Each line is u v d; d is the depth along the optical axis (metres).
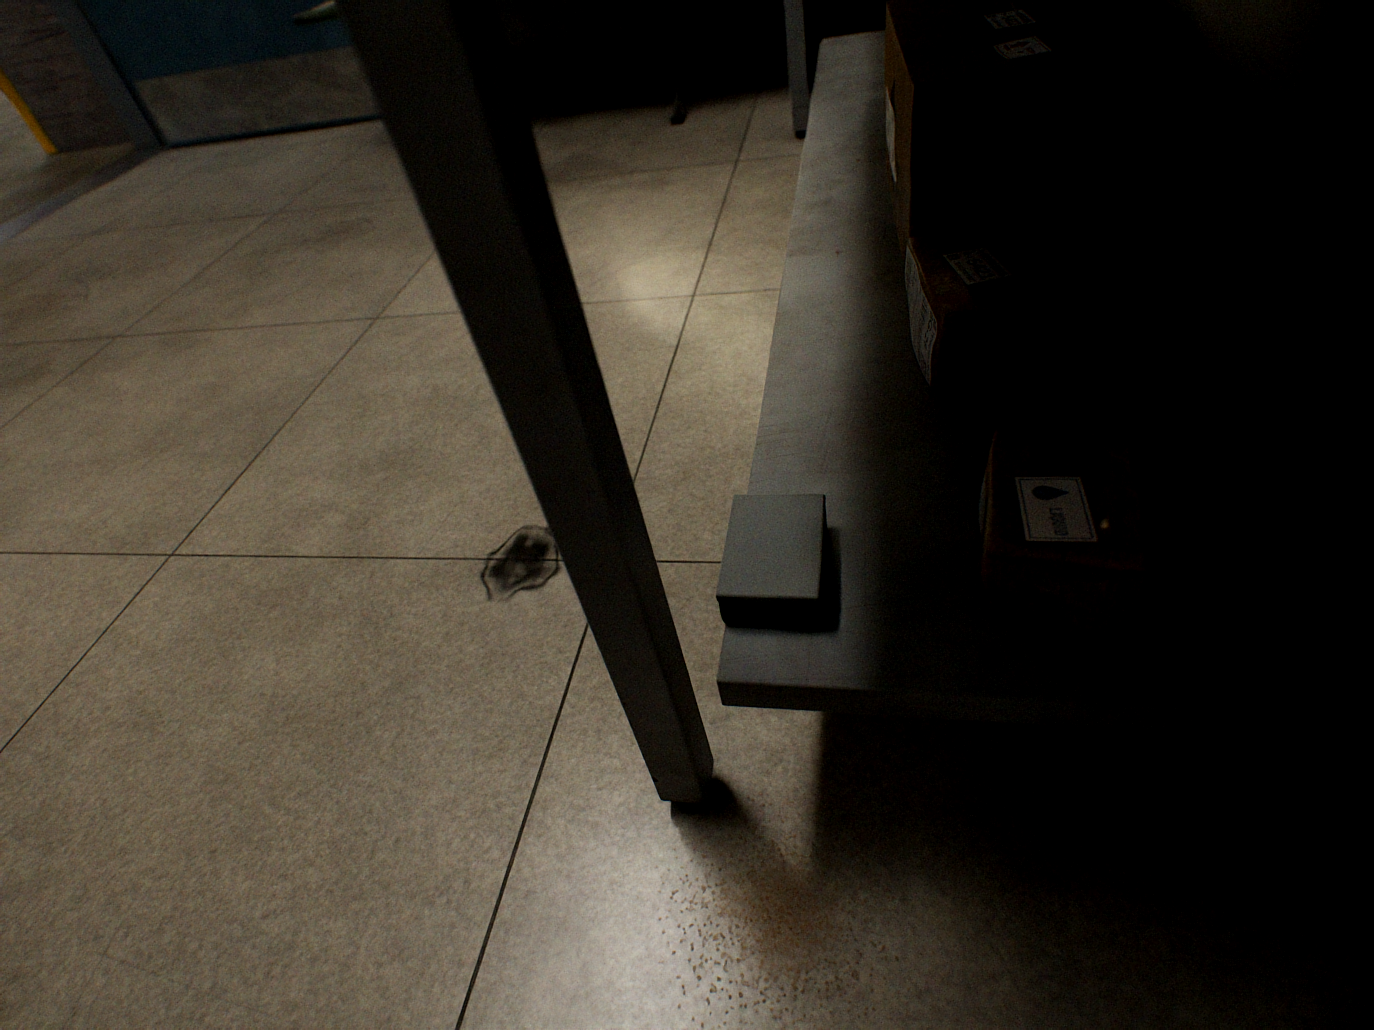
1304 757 0.589
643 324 1.253
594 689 0.746
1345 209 0.795
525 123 0.304
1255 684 0.442
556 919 0.595
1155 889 0.542
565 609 0.828
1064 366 0.684
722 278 1.323
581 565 0.437
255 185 2.237
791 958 0.549
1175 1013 0.489
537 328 0.330
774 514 0.561
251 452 1.170
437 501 1.004
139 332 1.584
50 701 0.858
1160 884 0.543
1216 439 0.588
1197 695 0.443
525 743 0.715
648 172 1.764
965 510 0.578
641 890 0.601
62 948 0.646
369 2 0.253
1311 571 0.490
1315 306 0.686
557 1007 0.551
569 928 0.589
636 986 0.552
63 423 1.344
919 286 0.685
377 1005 0.572
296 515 1.033
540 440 0.375
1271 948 0.506
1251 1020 0.481
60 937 0.653
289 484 1.090
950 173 0.751
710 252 1.406
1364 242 0.746
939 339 0.640
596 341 1.239
